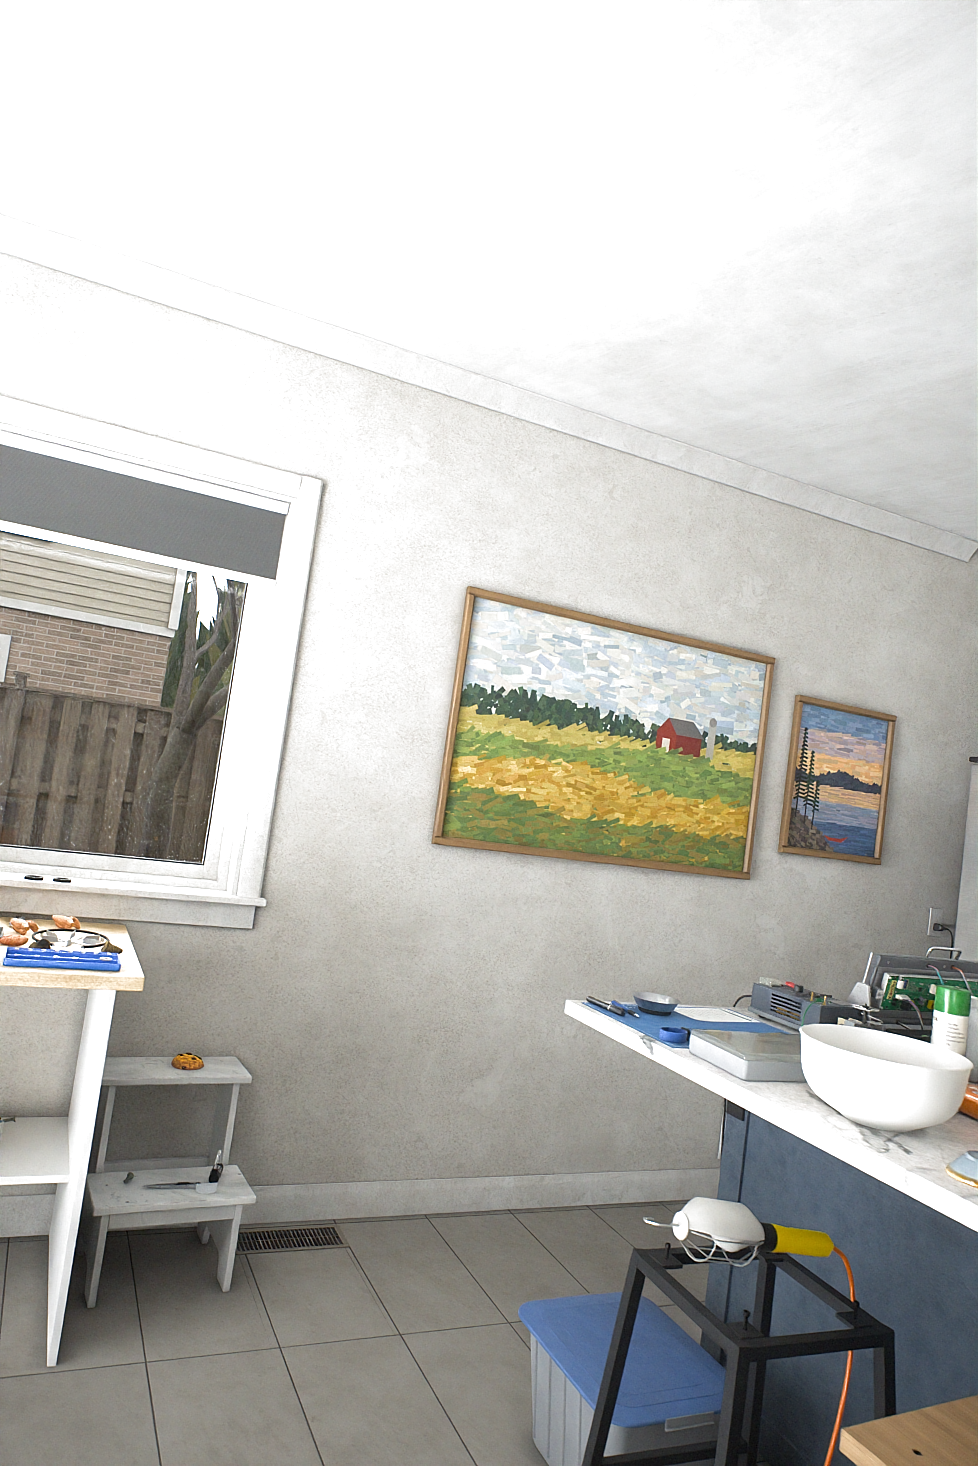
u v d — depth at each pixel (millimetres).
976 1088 1679
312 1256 2733
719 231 2238
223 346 2881
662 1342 2041
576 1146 3354
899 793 3999
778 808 3735
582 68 1805
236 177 2282
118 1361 2144
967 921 3705
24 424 2646
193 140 2168
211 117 2083
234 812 2981
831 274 2346
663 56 1751
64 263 2690
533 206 2239
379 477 3079
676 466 3542
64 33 1895
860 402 2991
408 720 3112
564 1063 3337
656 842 3489
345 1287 2590
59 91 2066
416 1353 2329
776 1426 2100
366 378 3064
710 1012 2291
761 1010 2313
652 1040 1922
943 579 4115
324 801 2996
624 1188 3420
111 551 2762
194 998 2830
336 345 2999
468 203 2261
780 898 3736
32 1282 2410
